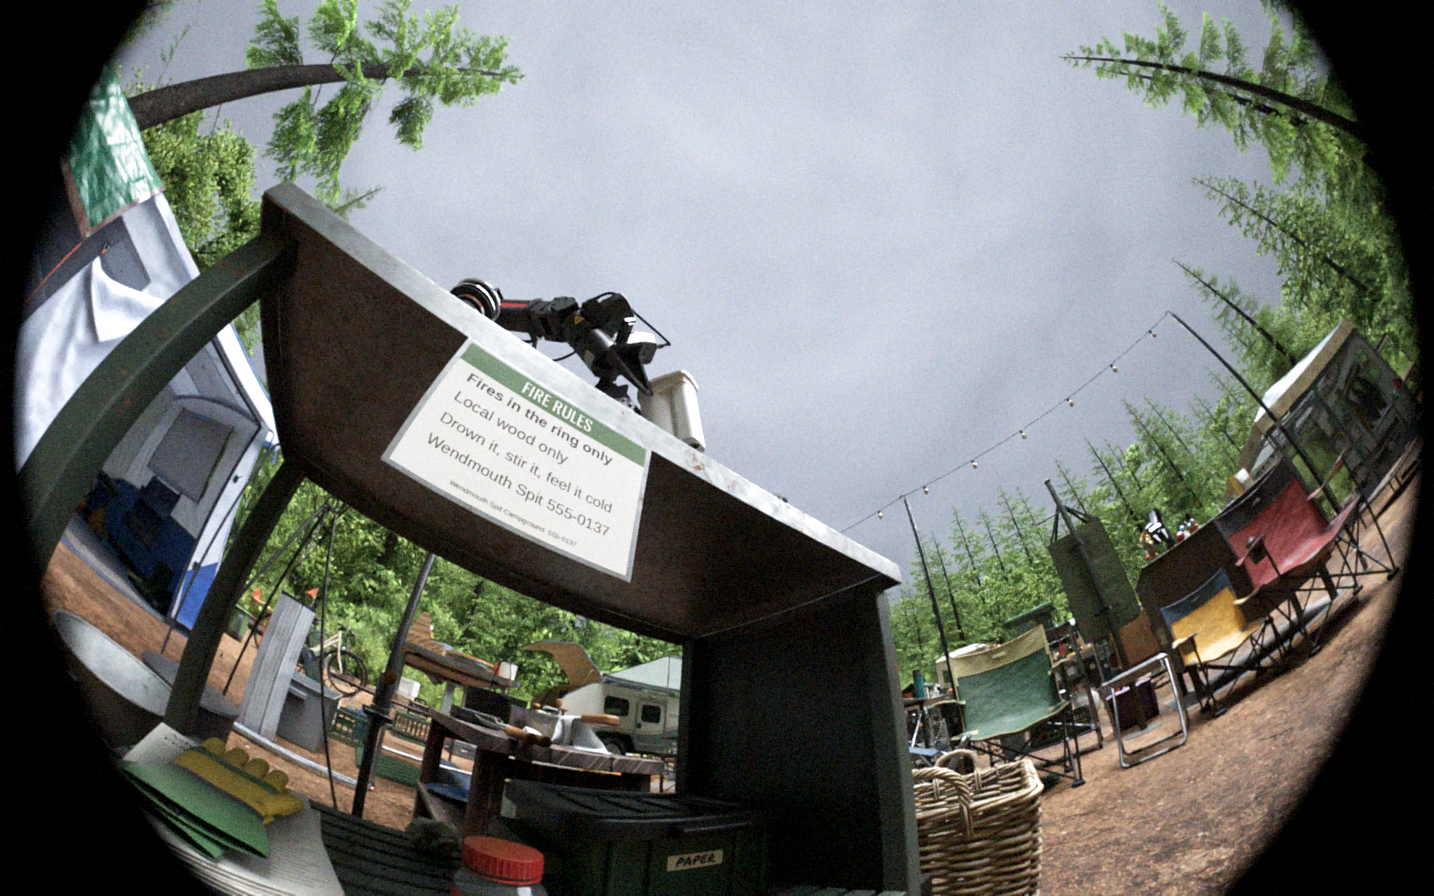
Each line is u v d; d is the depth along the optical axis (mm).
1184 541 1322
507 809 528
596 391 346
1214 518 1105
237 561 265
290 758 520
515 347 304
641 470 329
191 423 1735
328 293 266
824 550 538
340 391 351
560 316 629
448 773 1208
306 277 251
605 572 252
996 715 1569
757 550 536
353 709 2155
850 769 411
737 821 304
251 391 1903
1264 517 811
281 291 256
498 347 291
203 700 199
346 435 405
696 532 505
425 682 7716
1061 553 2076
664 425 521
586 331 596
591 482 286
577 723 844
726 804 405
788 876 333
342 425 392
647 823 261
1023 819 273
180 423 1675
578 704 5465
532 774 537
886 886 232
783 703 563
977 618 18036
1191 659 852
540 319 657
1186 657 884
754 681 634
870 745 418
